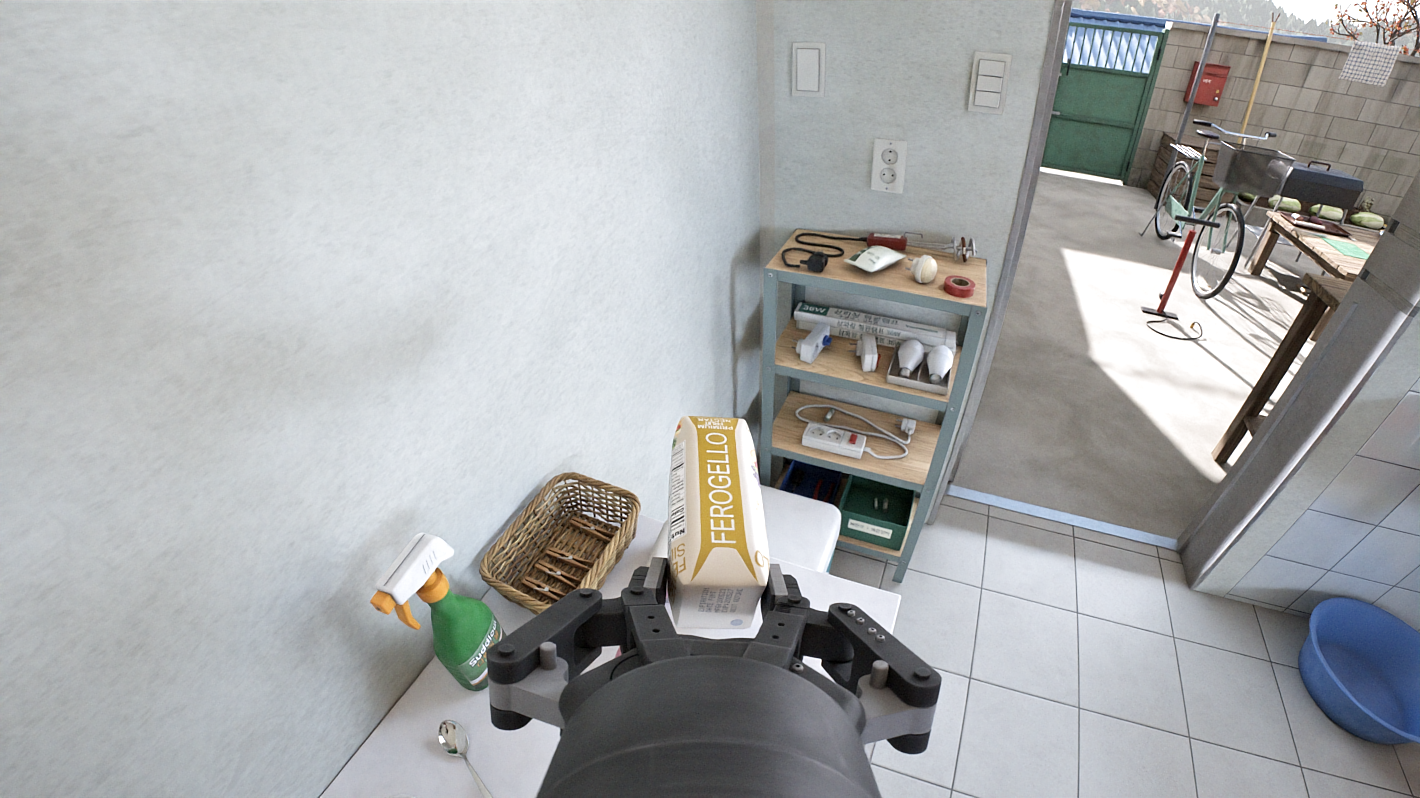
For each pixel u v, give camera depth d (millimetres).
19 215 218
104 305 266
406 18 405
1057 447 1914
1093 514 1644
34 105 212
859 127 1122
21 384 234
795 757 83
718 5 906
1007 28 878
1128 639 1280
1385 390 858
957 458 1757
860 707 134
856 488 1684
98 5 223
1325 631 1141
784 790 74
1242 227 2389
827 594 663
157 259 289
